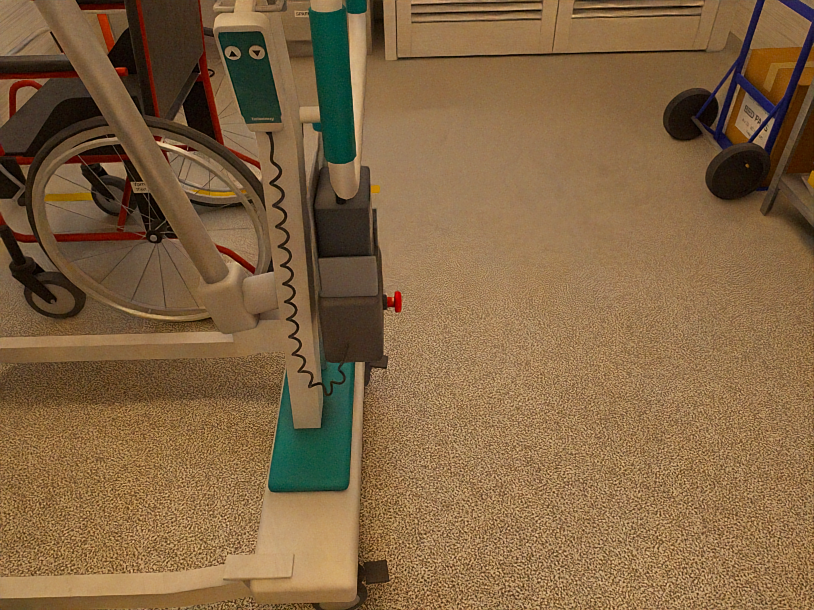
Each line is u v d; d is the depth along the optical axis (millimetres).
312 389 1154
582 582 1205
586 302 1802
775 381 1569
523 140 2536
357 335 1014
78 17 760
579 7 3060
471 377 1597
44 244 1543
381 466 1406
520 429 1474
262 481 1383
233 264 1036
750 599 1175
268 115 775
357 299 971
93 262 1985
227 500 1350
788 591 1185
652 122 2634
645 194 2221
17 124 1609
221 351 1525
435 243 2027
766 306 1775
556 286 1857
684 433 1457
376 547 1265
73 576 1085
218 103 2853
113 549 1272
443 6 3065
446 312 1781
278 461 1170
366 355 1043
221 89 2969
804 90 2007
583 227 2078
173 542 1280
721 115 2408
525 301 1810
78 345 1505
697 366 1611
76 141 1413
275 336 1087
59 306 1753
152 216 1594
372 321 995
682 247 1987
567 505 1326
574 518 1304
